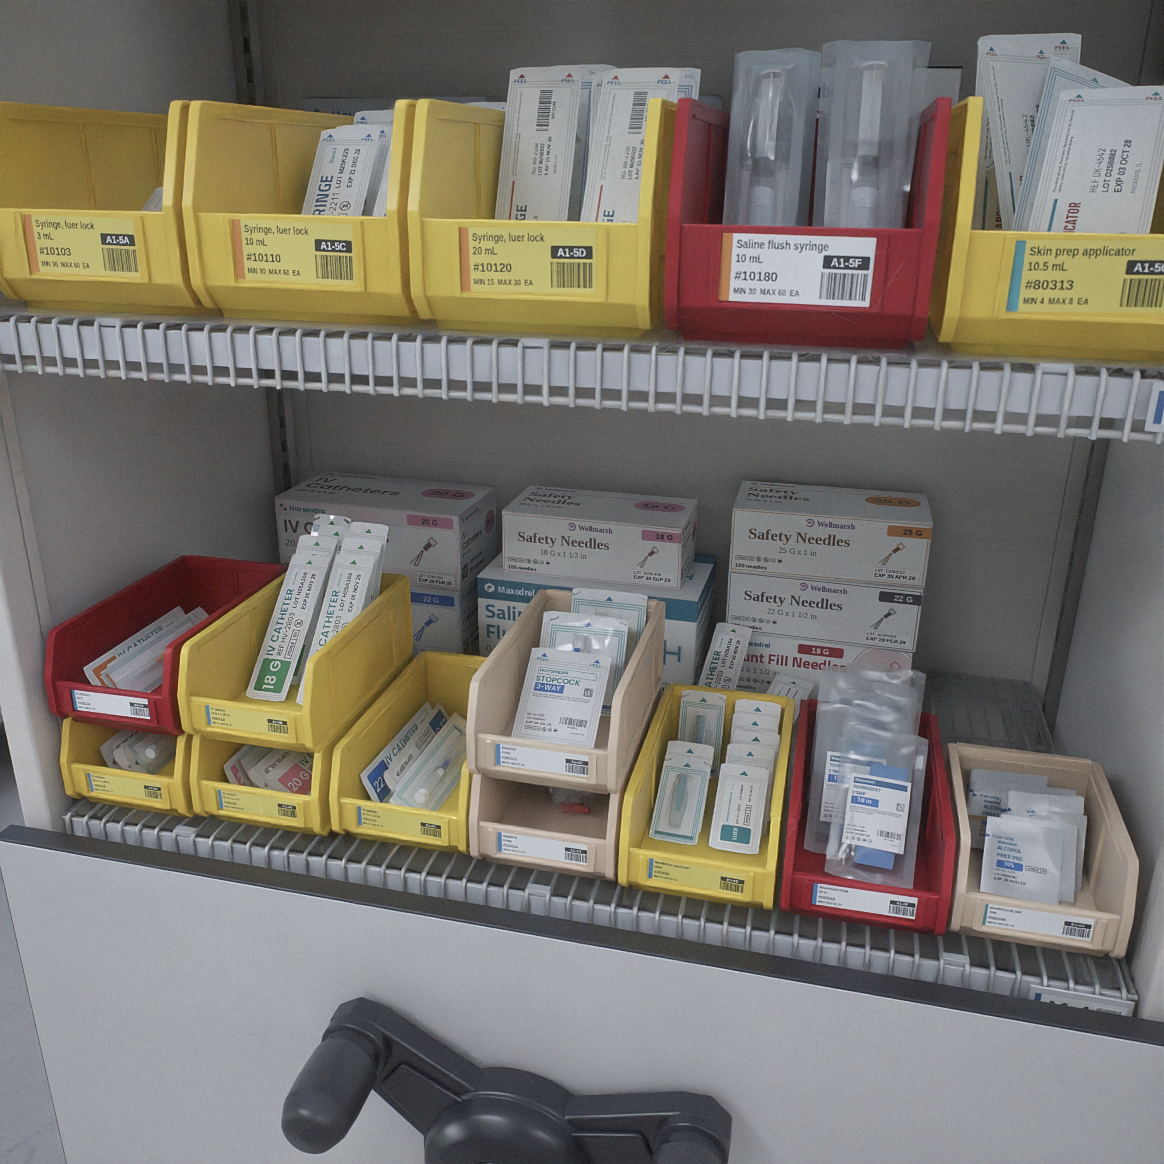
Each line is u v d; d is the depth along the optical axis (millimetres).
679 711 875
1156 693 726
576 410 1075
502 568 1037
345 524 917
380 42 996
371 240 621
